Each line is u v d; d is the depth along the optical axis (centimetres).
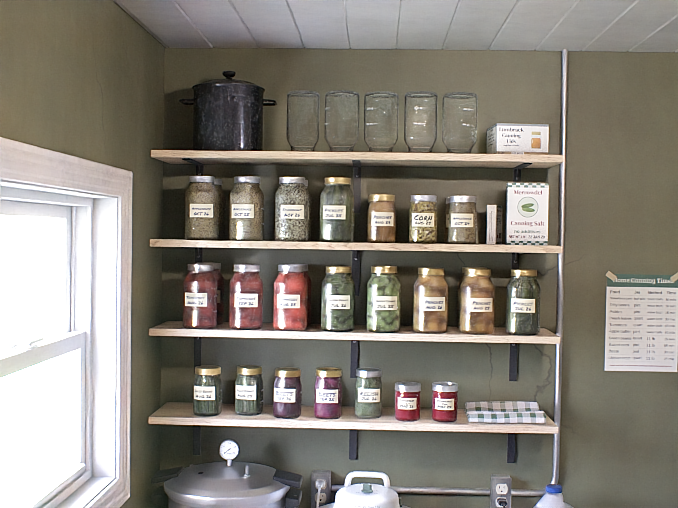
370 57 255.1
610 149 252.9
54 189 171.5
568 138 253.3
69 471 200.3
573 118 253.1
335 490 256.6
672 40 236.5
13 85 150.5
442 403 236.8
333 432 258.2
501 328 252.1
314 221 256.9
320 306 257.5
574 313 254.4
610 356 254.2
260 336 236.3
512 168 254.2
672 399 253.9
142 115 234.6
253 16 219.0
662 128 252.1
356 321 257.1
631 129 252.5
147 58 238.5
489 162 236.9
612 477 255.1
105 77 201.9
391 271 236.9
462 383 256.3
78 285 212.6
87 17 188.3
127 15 218.5
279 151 234.9
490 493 255.9
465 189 254.9
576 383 254.9
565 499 255.9
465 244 233.6
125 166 219.6
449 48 252.7
